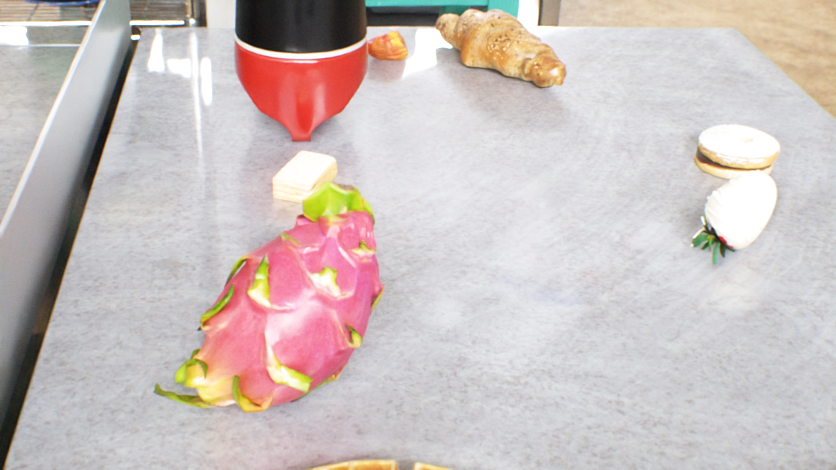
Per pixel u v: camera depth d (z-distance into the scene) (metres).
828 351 0.629
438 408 0.572
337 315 0.538
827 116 0.937
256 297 0.531
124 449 0.535
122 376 0.586
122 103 0.906
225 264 0.689
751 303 0.671
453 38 1.033
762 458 0.545
